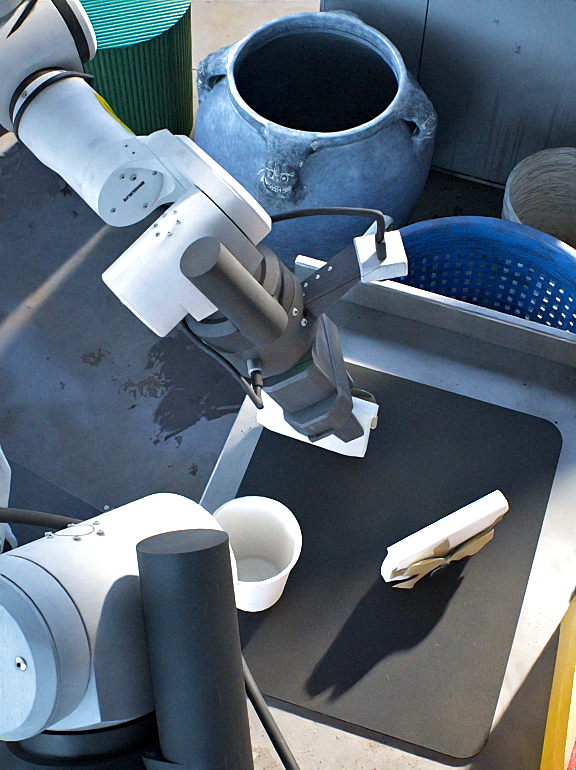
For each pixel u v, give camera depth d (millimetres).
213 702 427
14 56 948
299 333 930
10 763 449
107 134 915
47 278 2223
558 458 1098
